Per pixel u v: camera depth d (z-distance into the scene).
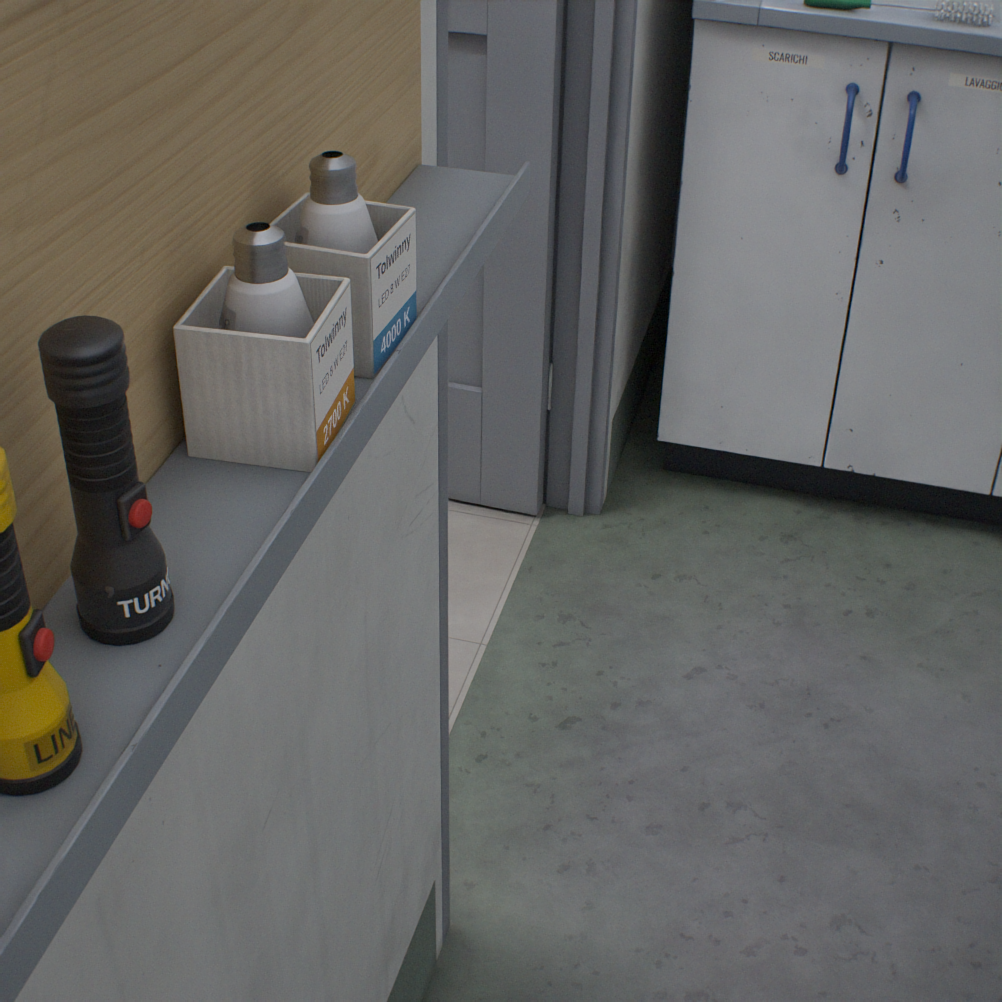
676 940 1.709
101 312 0.614
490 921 1.731
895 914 1.740
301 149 0.811
